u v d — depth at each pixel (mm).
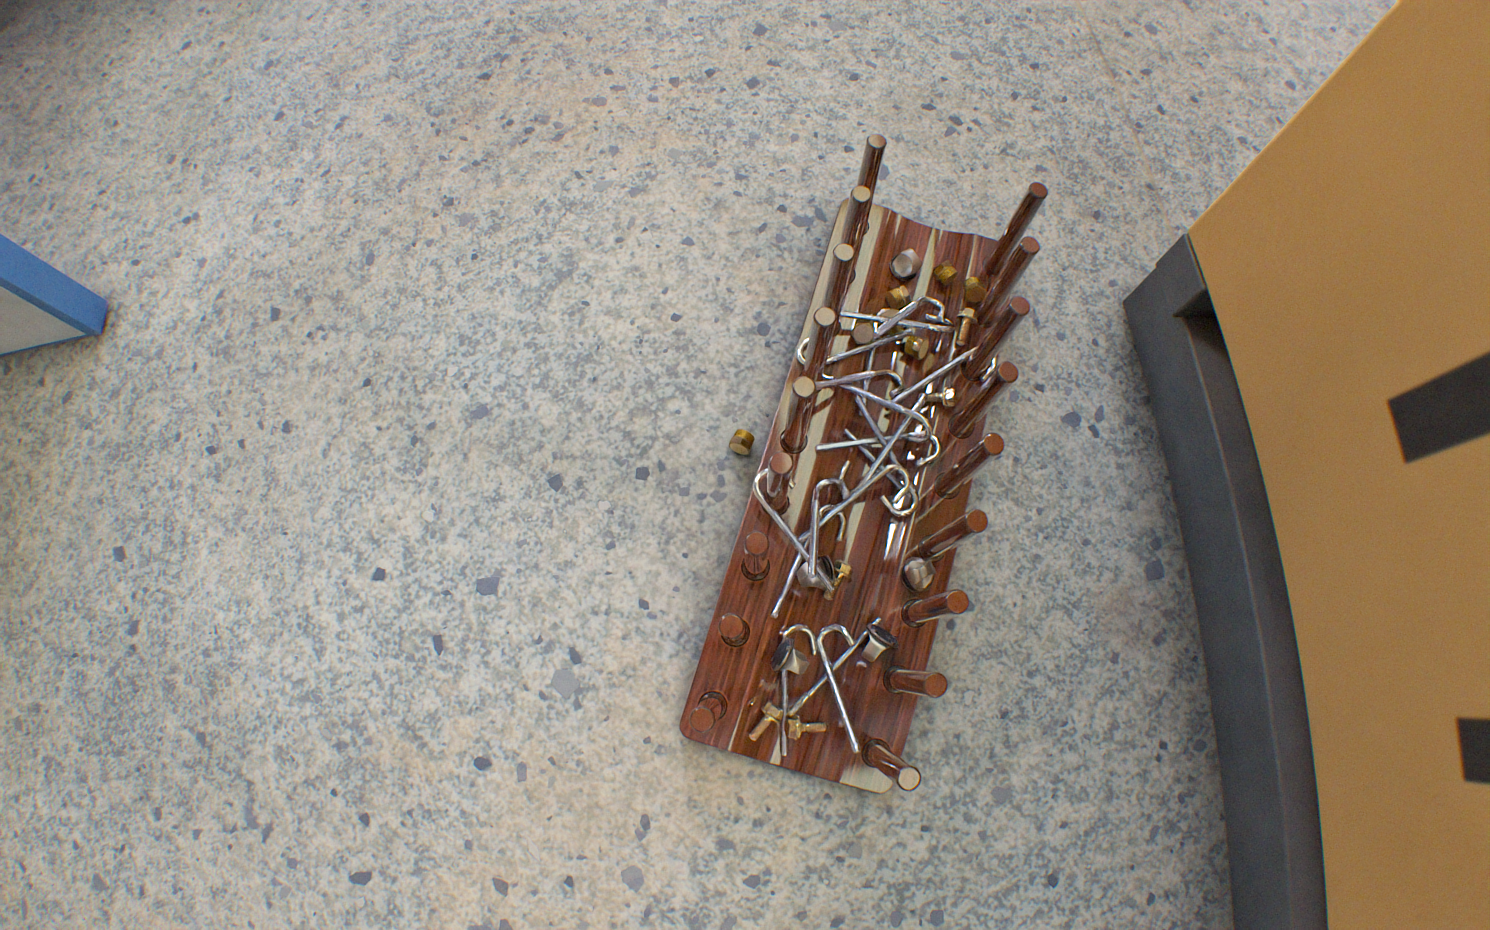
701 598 550
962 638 541
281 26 712
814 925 489
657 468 574
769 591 530
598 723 527
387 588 552
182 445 583
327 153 658
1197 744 516
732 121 656
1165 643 536
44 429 589
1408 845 301
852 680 519
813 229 626
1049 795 510
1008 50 683
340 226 635
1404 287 294
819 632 530
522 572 555
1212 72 684
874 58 677
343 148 659
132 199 656
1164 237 627
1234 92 678
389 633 543
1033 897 491
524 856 502
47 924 469
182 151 669
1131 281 615
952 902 492
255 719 524
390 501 569
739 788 515
